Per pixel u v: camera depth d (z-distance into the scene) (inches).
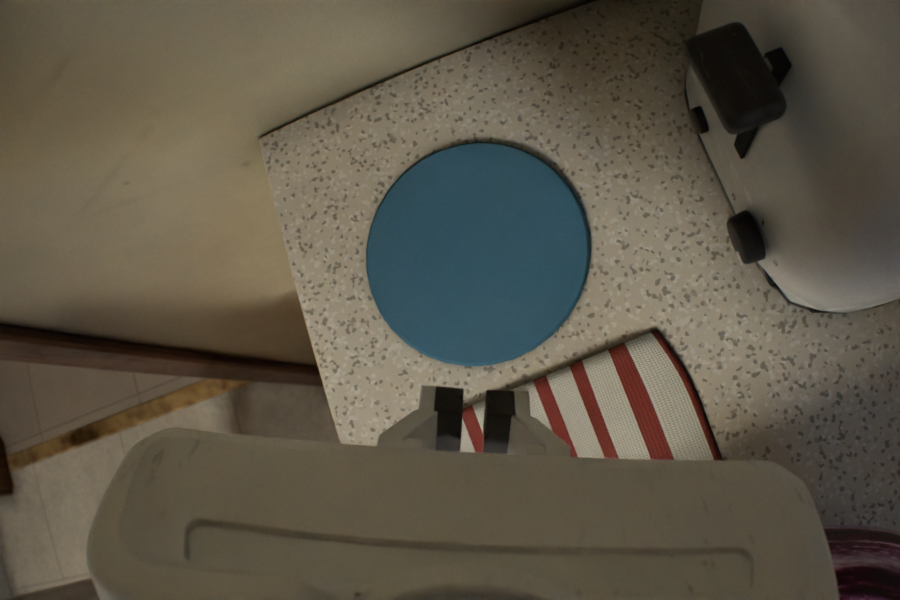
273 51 13.64
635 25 14.86
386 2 13.28
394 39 14.68
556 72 15.15
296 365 44.96
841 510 12.78
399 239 15.35
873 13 6.60
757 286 13.70
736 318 13.74
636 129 14.61
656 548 6.86
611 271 14.42
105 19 10.72
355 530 6.93
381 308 15.27
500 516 7.22
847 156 7.59
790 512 7.27
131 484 6.96
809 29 7.24
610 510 7.34
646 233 14.34
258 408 54.86
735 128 8.01
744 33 7.99
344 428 15.34
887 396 12.81
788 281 12.23
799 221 10.00
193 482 7.32
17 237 16.73
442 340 14.89
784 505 7.38
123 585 5.61
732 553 6.90
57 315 23.10
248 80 14.32
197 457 7.68
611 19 15.00
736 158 11.73
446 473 7.76
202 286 25.68
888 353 12.90
